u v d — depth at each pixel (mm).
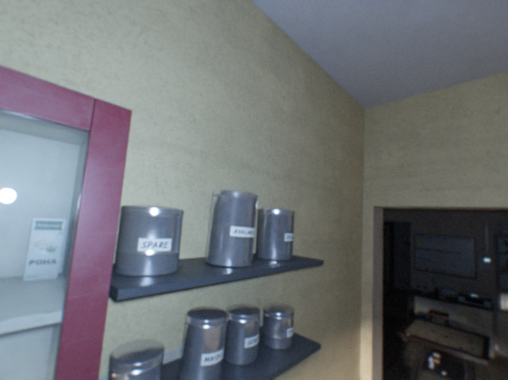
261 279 1104
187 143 857
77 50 635
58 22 609
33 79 334
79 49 638
